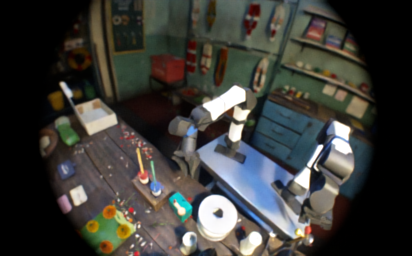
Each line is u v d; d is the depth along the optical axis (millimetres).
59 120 894
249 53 2063
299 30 1587
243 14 1886
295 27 1599
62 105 2220
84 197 589
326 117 1440
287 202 691
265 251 513
